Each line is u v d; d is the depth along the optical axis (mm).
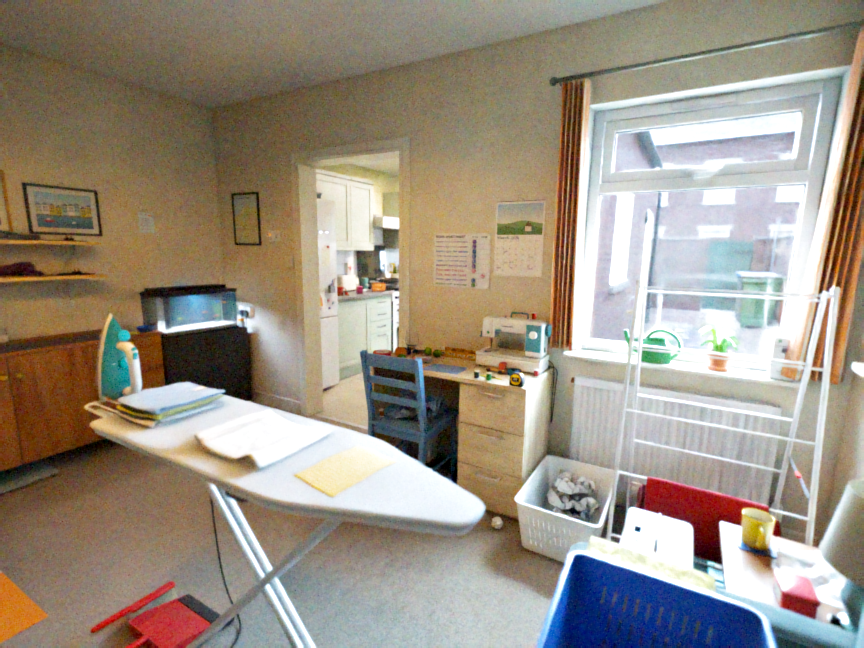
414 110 2793
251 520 2300
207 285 3628
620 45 2177
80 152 3006
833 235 1803
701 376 2204
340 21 2279
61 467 2826
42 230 2871
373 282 5517
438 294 2898
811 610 1114
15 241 2590
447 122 2692
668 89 2104
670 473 2255
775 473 2110
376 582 1887
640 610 1021
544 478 2466
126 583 1871
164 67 2922
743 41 1944
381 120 2927
